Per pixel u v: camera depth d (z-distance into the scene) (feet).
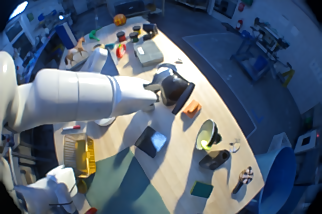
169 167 1.215
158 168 1.208
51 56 5.895
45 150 2.796
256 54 7.006
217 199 0.998
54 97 0.244
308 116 3.525
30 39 3.054
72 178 0.689
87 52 1.977
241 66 5.981
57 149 1.181
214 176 1.150
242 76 5.585
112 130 1.387
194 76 1.788
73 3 10.050
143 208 0.960
